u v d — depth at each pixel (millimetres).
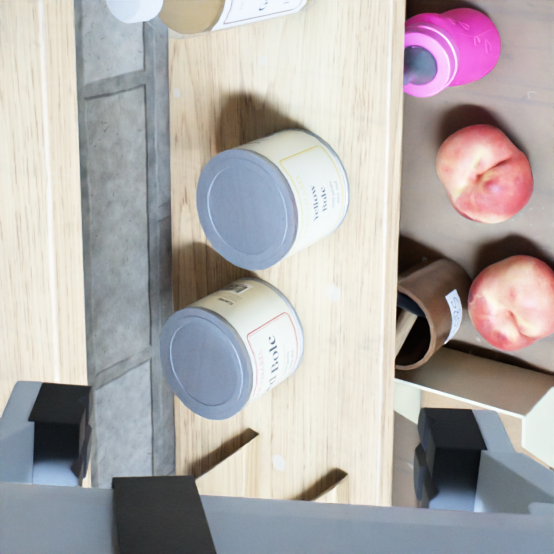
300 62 730
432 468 191
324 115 726
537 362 1071
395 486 1204
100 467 820
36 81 446
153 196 832
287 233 676
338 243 737
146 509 146
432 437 193
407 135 1117
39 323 472
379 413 741
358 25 697
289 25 730
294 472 797
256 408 809
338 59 711
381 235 715
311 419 779
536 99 1024
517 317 996
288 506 154
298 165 691
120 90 785
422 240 1127
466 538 149
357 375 747
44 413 191
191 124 800
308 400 777
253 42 751
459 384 1047
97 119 769
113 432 828
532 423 1000
